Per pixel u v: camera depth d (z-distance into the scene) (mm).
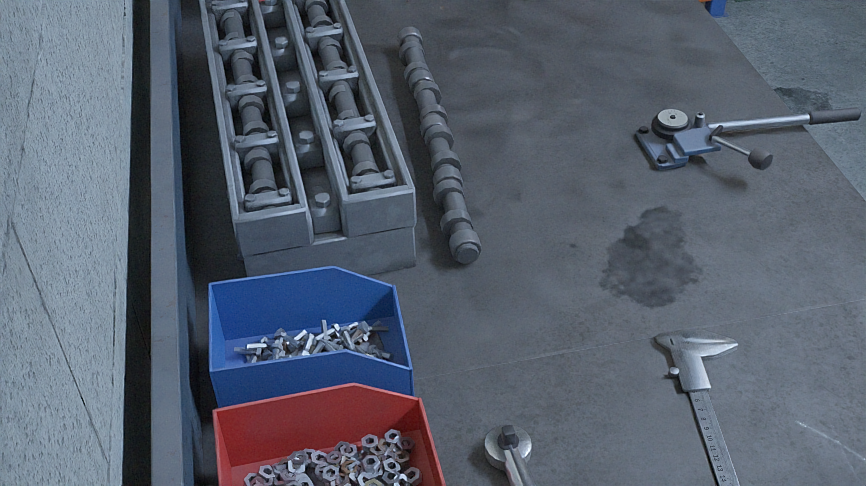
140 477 822
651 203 1076
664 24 1349
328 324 952
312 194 1015
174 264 879
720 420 862
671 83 1244
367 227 962
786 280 984
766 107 1201
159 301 846
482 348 930
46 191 655
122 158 992
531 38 1333
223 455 787
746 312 954
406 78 1240
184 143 1139
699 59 1283
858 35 3019
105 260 820
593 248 1027
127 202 979
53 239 654
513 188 1102
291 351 920
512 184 1107
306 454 825
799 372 898
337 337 934
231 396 843
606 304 967
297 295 921
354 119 1038
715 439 843
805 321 944
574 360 916
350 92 1091
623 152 1144
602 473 826
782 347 921
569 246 1030
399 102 1231
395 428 852
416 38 1289
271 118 1069
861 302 960
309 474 824
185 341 856
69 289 676
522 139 1168
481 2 1408
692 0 1394
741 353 917
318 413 818
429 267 1013
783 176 1103
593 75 1263
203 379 913
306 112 1113
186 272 948
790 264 1001
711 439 843
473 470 831
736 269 998
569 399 883
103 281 798
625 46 1311
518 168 1128
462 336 942
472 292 985
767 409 869
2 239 539
